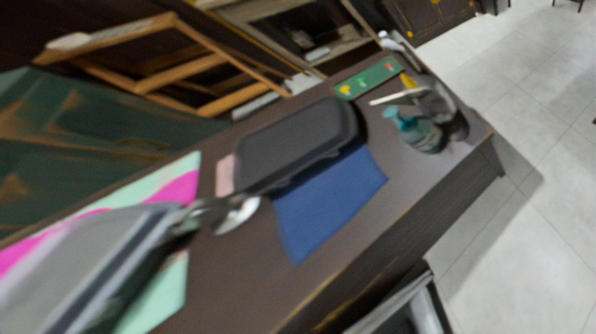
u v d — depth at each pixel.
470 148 0.430
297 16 1.503
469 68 1.667
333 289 0.369
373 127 0.475
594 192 1.025
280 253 0.327
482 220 0.969
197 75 1.319
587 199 1.006
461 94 1.488
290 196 0.383
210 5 0.954
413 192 0.378
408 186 0.385
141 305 0.294
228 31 1.305
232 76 1.441
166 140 0.734
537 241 0.907
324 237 0.338
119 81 0.990
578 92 1.450
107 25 1.011
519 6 2.301
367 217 0.355
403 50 0.493
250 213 0.364
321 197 0.379
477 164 0.590
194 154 0.449
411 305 0.696
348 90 0.550
